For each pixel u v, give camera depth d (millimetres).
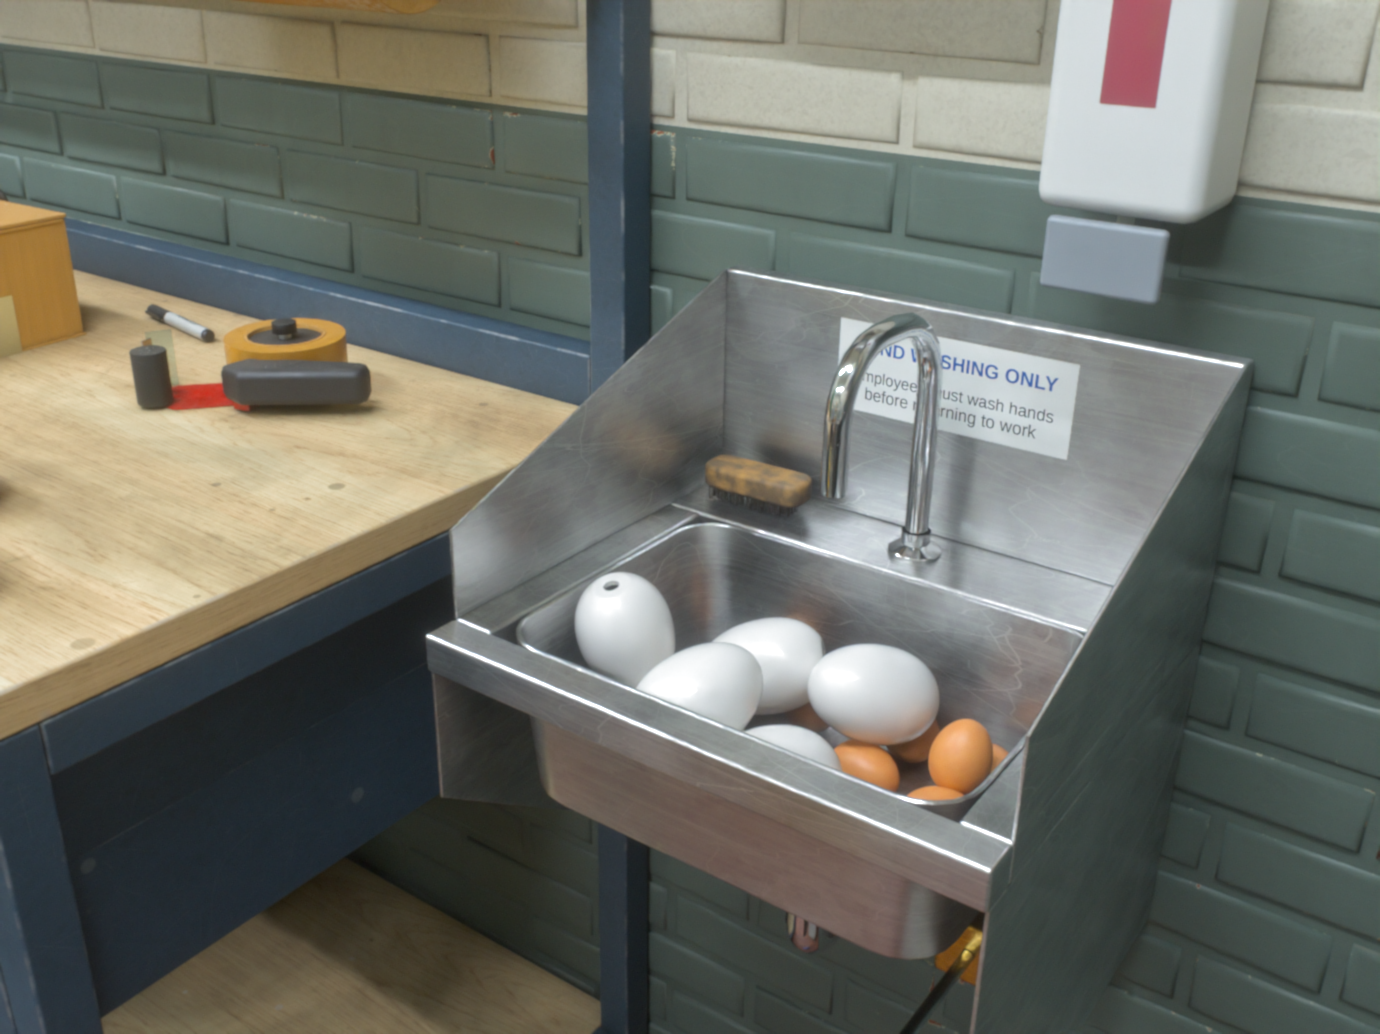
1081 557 1049
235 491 1087
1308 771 1029
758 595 1139
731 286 1160
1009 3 971
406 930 1728
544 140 1263
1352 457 935
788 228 1144
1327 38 860
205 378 1339
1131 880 1046
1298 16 866
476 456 1161
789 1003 1453
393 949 1696
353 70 1378
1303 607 987
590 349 1275
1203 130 834
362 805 1163
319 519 1040
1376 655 967
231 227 1587
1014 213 1019
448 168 1352
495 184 1319
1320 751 1016
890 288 1101
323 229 1486
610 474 1092
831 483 936
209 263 1555
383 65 1351
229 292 1548
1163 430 979
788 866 877
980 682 1036
